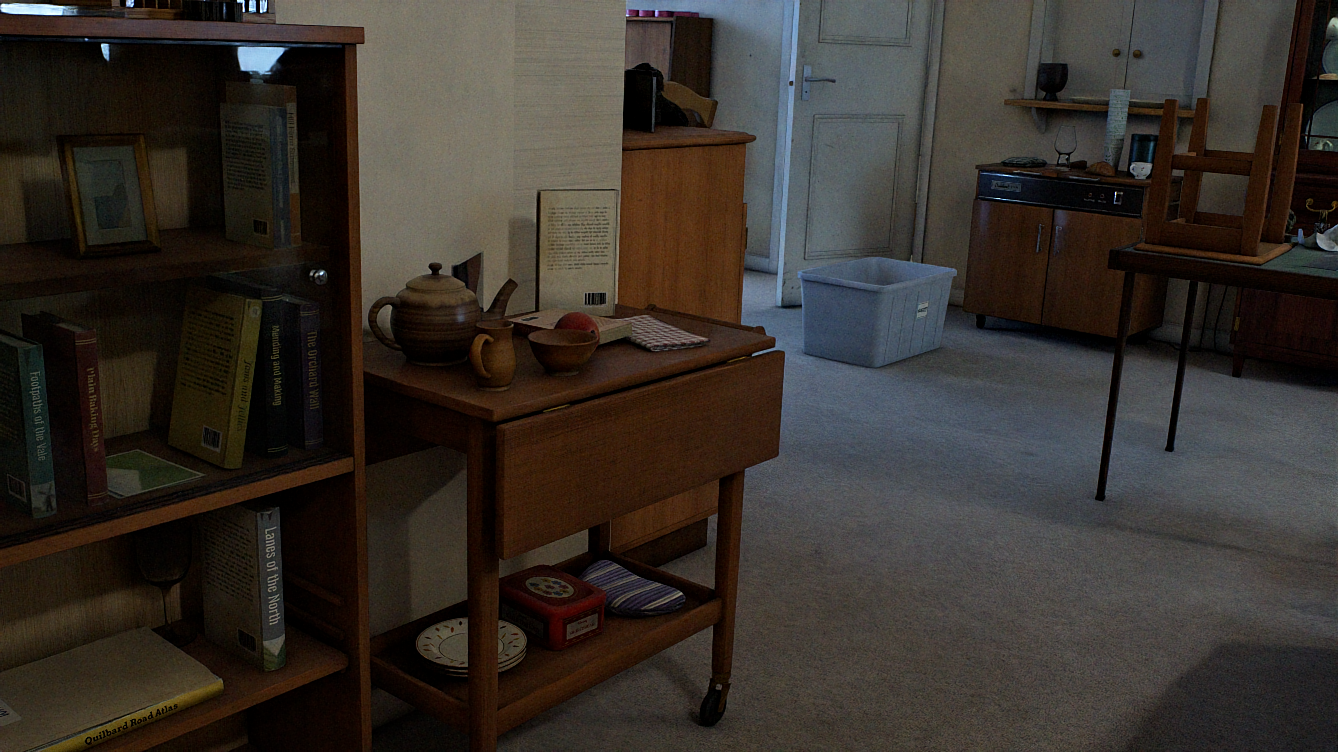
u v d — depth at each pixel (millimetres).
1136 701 2380
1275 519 3365
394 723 2205
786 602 2749
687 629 2119
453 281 1810
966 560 3014
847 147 5804
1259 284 3041
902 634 2619
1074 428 4121
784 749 2173
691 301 2778
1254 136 5082
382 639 1998
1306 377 4922
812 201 5767
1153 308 5256
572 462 1713
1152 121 5327
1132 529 3254
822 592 2806
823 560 2981
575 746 2157
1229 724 2309
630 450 1804
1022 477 3623
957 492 3478
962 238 5975
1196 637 2655
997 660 2522
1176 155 3169
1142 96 5463
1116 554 3085
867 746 2192
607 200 2124
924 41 5890
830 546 3067
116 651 1661
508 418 1632
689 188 2698
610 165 2383
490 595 1721
